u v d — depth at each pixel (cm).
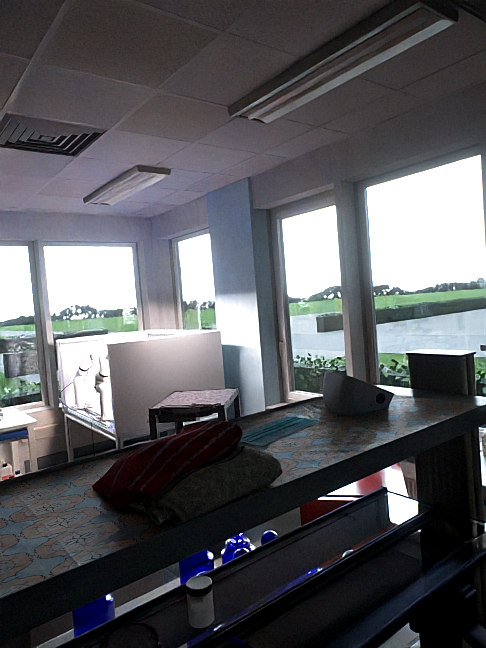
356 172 341.7
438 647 109.3
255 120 285.6
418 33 205.6
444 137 289.1
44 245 534.7
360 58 222.4
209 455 60.4
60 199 463.7
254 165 398.2
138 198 484.5
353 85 260.4
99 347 536.8
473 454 108.3
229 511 55.0
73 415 481.0
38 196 446.0
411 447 76.9
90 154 339.2
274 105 265.3
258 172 421.1
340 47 210.3
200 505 53.6
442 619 107.8
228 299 470.8
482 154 272.6
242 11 186.5
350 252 360.5
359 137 337.1
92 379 531.8
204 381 437.5
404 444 75.8
